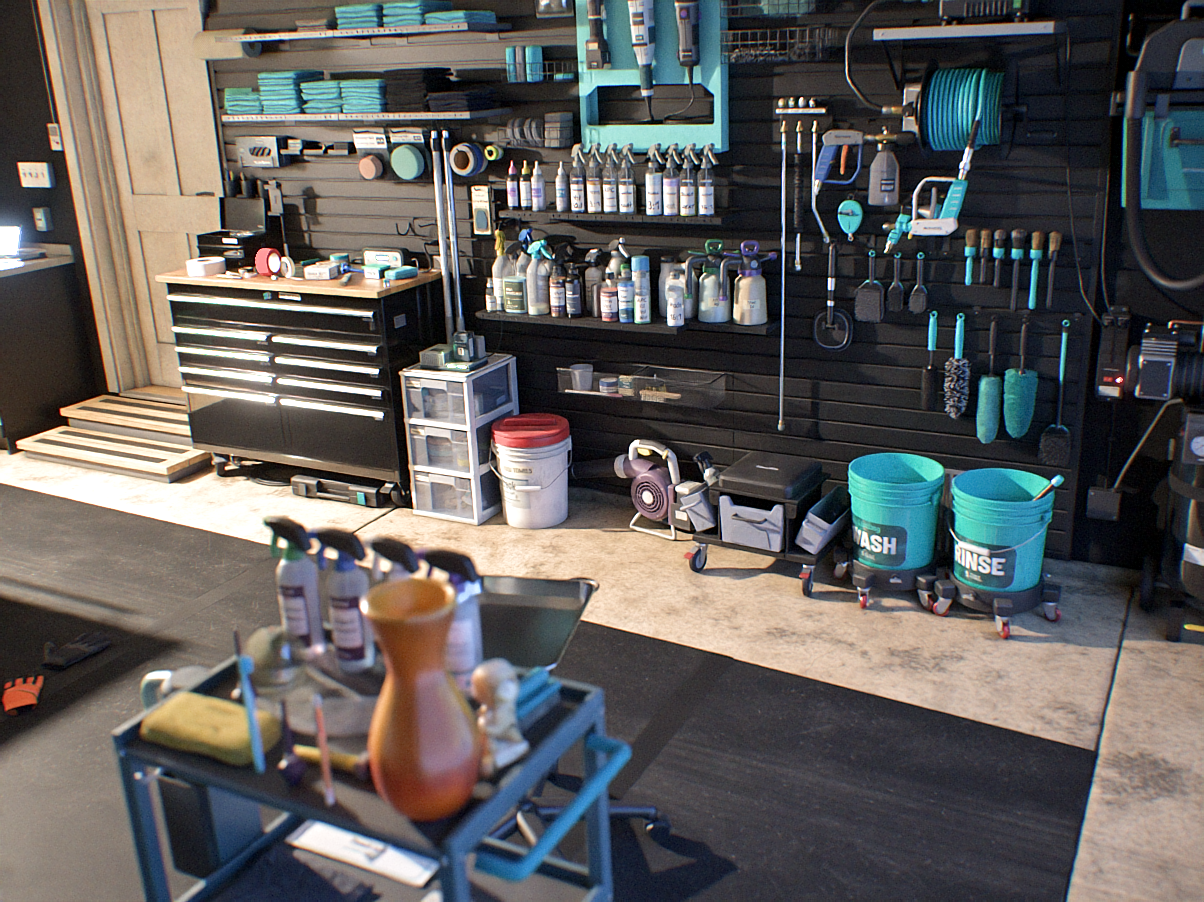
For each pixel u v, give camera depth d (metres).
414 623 1.406
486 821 1.509
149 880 1.786
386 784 1.481
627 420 4.733
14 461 5.732
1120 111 3.308
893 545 3.839
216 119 5.263
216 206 5.439
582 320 4.383
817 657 3.613
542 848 1.509
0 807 3.039
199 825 1.924
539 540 4.556
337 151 4.886
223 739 1.658
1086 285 3.771
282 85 4.671
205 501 5.106
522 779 1.581
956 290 3.968
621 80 4.220
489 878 1.918
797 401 4.362
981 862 2.688
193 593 4.217
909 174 3.924
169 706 1.751
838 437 4.330
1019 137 3.730
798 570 4.207
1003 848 2.731
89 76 5.706
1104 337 3.775
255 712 1.612
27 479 5.473
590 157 4.453
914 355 4.103
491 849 1.976
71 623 4.028
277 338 4.834
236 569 4.401
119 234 5.962
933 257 3.970
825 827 2.829
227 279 4.887
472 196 4.679
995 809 2.868
